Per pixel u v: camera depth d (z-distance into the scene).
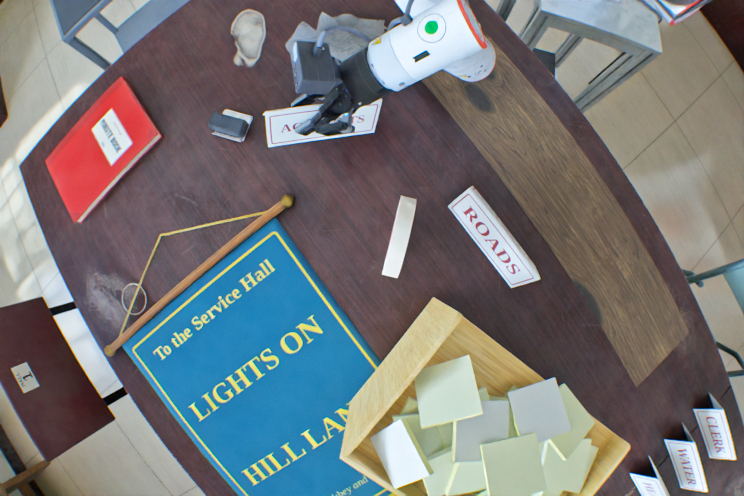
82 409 0.713
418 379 0.454
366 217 0.649
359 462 0.434
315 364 0.640
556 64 1.264
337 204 0.650
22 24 1.444
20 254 1.397
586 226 0.648
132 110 0.636
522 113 0.654
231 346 0.641
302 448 0.635
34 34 1.439
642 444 0.635
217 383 0.639
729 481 0.628
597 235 0.647
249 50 0.660
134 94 0.655
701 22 1.440
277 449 0.635
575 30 0.690
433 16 0.394
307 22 0.662
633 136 1.414
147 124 0.635
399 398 0.469
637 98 1.420
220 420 0.636
